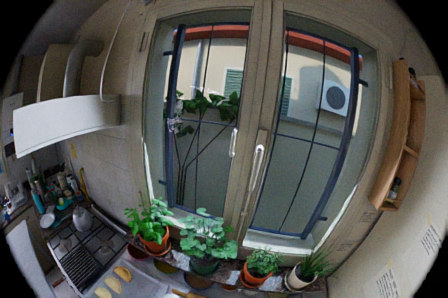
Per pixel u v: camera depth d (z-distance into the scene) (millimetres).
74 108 259
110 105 406
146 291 395
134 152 495
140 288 398
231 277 454
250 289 407
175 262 484
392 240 197
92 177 710
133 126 459
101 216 737
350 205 340
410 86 114
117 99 430
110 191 670
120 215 726
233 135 339
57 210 544
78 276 266
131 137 477
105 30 359
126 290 356
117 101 434
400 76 137
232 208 447
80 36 400
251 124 349
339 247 415
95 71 449
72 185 783
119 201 668
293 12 219
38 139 146
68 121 249
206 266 418
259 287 409
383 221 288
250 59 299
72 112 256
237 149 383
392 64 154
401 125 181
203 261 437
